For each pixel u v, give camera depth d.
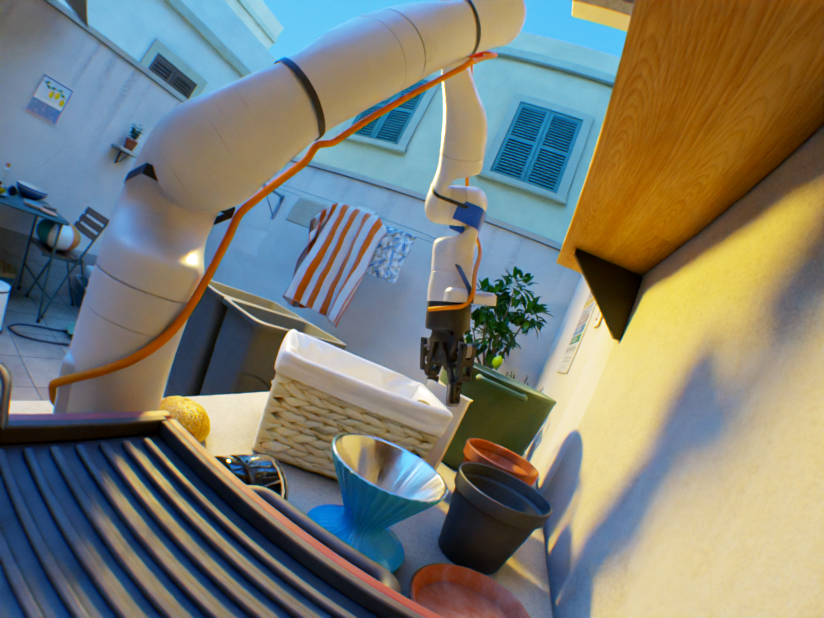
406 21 0.298
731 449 0.208
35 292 2.072
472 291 0.551
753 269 0.265
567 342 1.675
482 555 0.357
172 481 0.182
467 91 0.489
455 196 0.594
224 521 0.171
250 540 0.167
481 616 0.281
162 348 0.253
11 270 1.712
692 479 0.242
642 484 0.329
